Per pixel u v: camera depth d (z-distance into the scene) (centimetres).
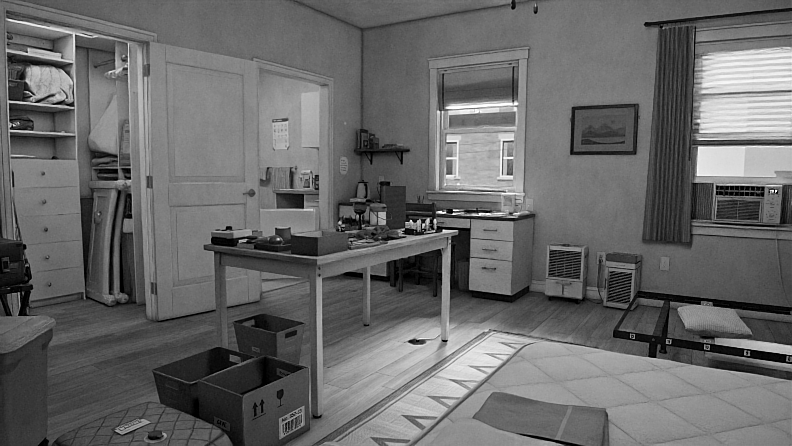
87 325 356.6
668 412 100.8
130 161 403.2
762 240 384.5
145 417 180.0
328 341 333.3
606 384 114.5
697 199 415.0
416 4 480.6
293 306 421.6
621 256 414.5
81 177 459.4
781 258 378.6
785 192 381.6
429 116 528.8
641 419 97.4
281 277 536.2
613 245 444.7
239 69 403.6
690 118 392.9
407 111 543.8
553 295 446.4
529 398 107.4
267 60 449.9
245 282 423.2
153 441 162.7
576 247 432.1
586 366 125.9
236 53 419.9
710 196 409.6
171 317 375.9
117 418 178.0
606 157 441.8
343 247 234.7
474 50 498.1
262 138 717.1
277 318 296.8
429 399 246.3
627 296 422.1
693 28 397.3
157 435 164.1
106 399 239.0
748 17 376.4
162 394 211.0
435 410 234.3
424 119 533.8
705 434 91.9
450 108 520.7
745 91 383.6
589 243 455.6
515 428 92.5
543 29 461.0
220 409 190.5
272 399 196.0
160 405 190.8
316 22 501.1
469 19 498.1
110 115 447.9
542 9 459.8
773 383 114.0
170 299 374.4
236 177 410.2
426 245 304.0
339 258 225.6
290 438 205.8
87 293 436.4
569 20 448.1
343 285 505.5
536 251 482.1
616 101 433.5
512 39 477.1
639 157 427.6
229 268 411.0
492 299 450.9
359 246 243.7
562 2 449.9
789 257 375.7
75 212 418.6
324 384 263.9
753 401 104.0
